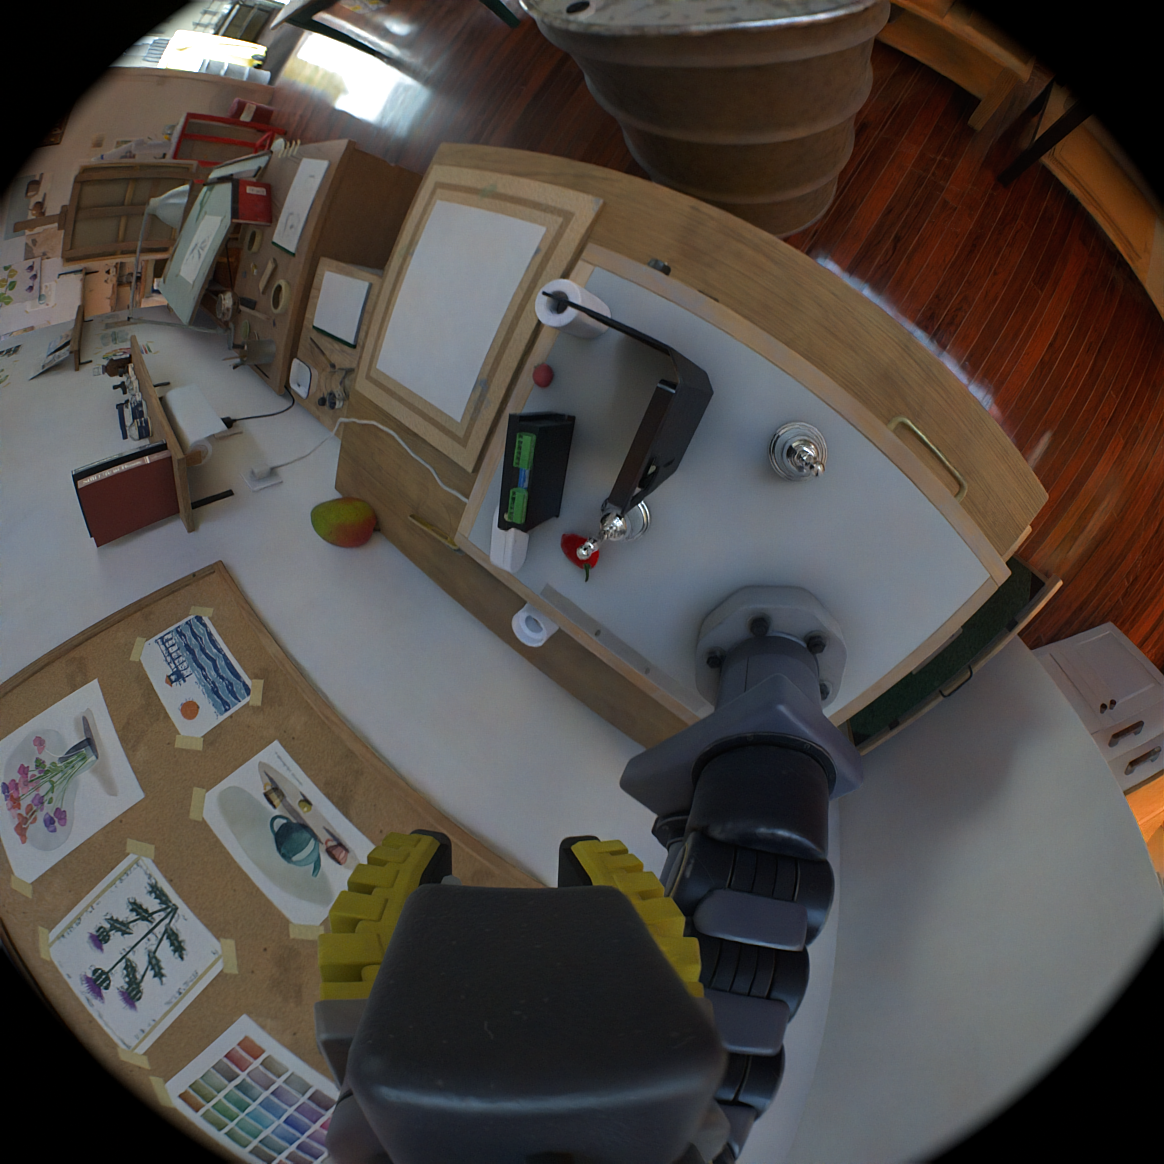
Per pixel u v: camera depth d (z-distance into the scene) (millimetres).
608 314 318
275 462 743
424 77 788
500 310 434
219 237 656
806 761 204
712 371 311
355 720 476
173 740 287
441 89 822
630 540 408
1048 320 448
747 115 316
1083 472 550
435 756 501
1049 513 681
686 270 341
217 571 476
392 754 470
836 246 739
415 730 515
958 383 257
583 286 321
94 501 295
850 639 347
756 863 160
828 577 337
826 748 210
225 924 185
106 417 478
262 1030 112
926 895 375
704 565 391
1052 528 687
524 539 460
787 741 216
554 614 502
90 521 298
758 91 250
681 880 160
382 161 587
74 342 409
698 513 372
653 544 406
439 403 531
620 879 79
